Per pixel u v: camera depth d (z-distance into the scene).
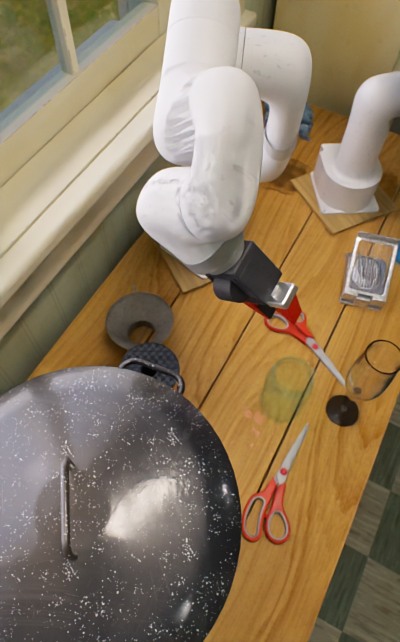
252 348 0.911
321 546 0.740
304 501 0.773
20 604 0.472
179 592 0.484
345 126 1.234
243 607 0.699
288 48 0.578
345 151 0.979
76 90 0.842
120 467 0.534
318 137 1.212
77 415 0.571
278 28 1.230
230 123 0.445
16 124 0.763
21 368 0.899
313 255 1.023
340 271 1.003
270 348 0.911
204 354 0.905
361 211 1.068
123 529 0.501
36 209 0.753
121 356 0.902
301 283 0.987
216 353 0.906
